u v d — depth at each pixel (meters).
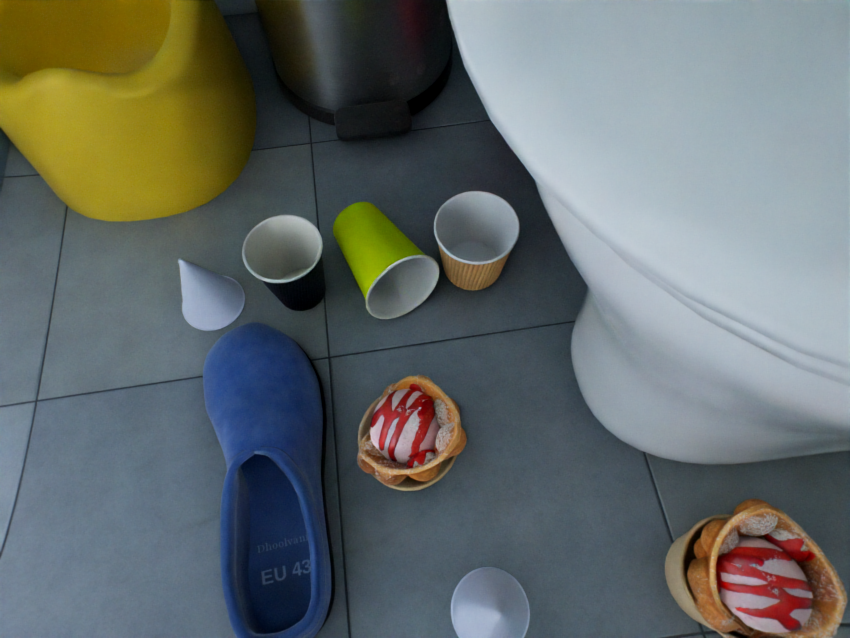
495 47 0.170
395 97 0.711
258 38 0.819
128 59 0.749
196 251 0.665
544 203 0.248
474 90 0.769
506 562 0.515
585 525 0.528
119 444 0.568
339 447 0.562
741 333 0.161
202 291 0.584
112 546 0.527
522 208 0.684
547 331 0.613
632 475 0.546
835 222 0.135
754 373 0.198
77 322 0.627
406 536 0.526
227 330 0.620
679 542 0.489
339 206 0.690
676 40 0.160
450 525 0.529
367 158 0.722
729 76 0.153
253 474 0.538
